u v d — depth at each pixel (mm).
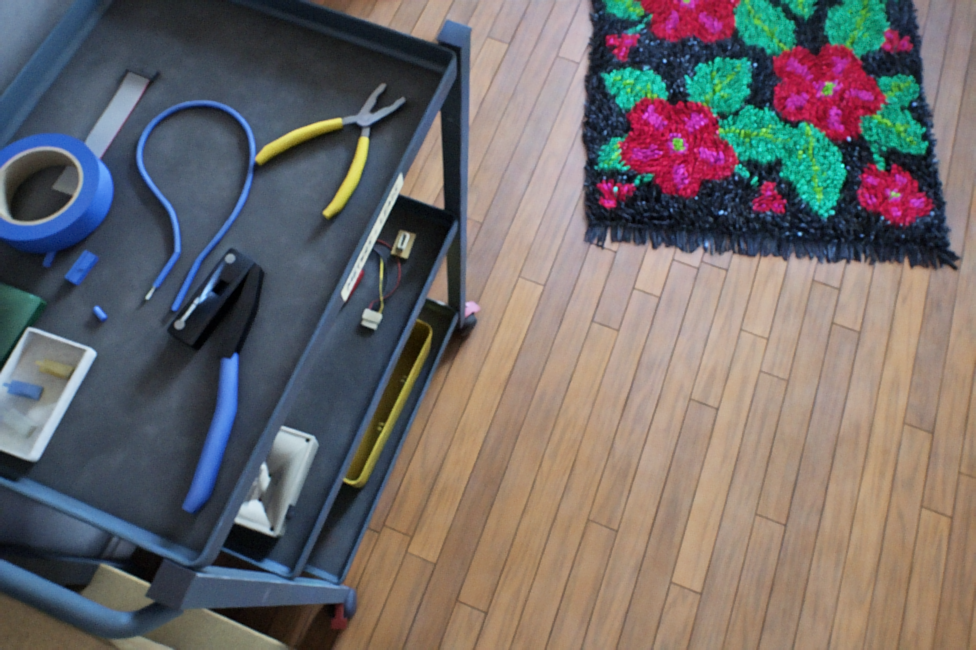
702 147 1687
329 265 664
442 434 1447
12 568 537
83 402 612
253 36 756
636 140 1687
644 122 1714
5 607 581
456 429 1454
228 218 674
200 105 720
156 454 598
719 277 1585
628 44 1793
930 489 1429
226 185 691
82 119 714
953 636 1333
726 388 1495
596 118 1715
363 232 677
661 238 1614
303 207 685
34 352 625
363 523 1246
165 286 652
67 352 626
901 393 1499
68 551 1162
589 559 1367
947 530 1401
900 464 1446
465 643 1310
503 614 1329
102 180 664
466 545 1371
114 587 1144
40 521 1060
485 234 1610
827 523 1401
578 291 1566
